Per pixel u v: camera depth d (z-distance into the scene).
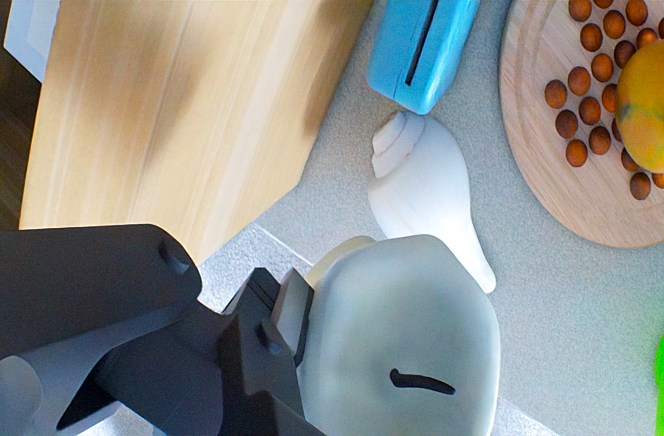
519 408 0.468
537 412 0.463
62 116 0.149
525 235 0.431
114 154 0.187
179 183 0.254
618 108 0.335
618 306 0.417
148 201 0.231
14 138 0.330
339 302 0.109
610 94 0.358
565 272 0.427
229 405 0.070
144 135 0.202
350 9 0.379
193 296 0.076
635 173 0.373
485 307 0.108
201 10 0.197
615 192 0.383
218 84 0.243
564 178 0.397
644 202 0.377
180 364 0.077
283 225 0.500
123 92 0.175
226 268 1.660
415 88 0.307
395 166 0.388
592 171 0.386
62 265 0.055
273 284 0.121
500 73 0.394
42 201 0.157
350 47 0.428
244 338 0.080
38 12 0.190
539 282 0.436
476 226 0.443
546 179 0.401
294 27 0.297
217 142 0.274
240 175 0.332
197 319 0.083
